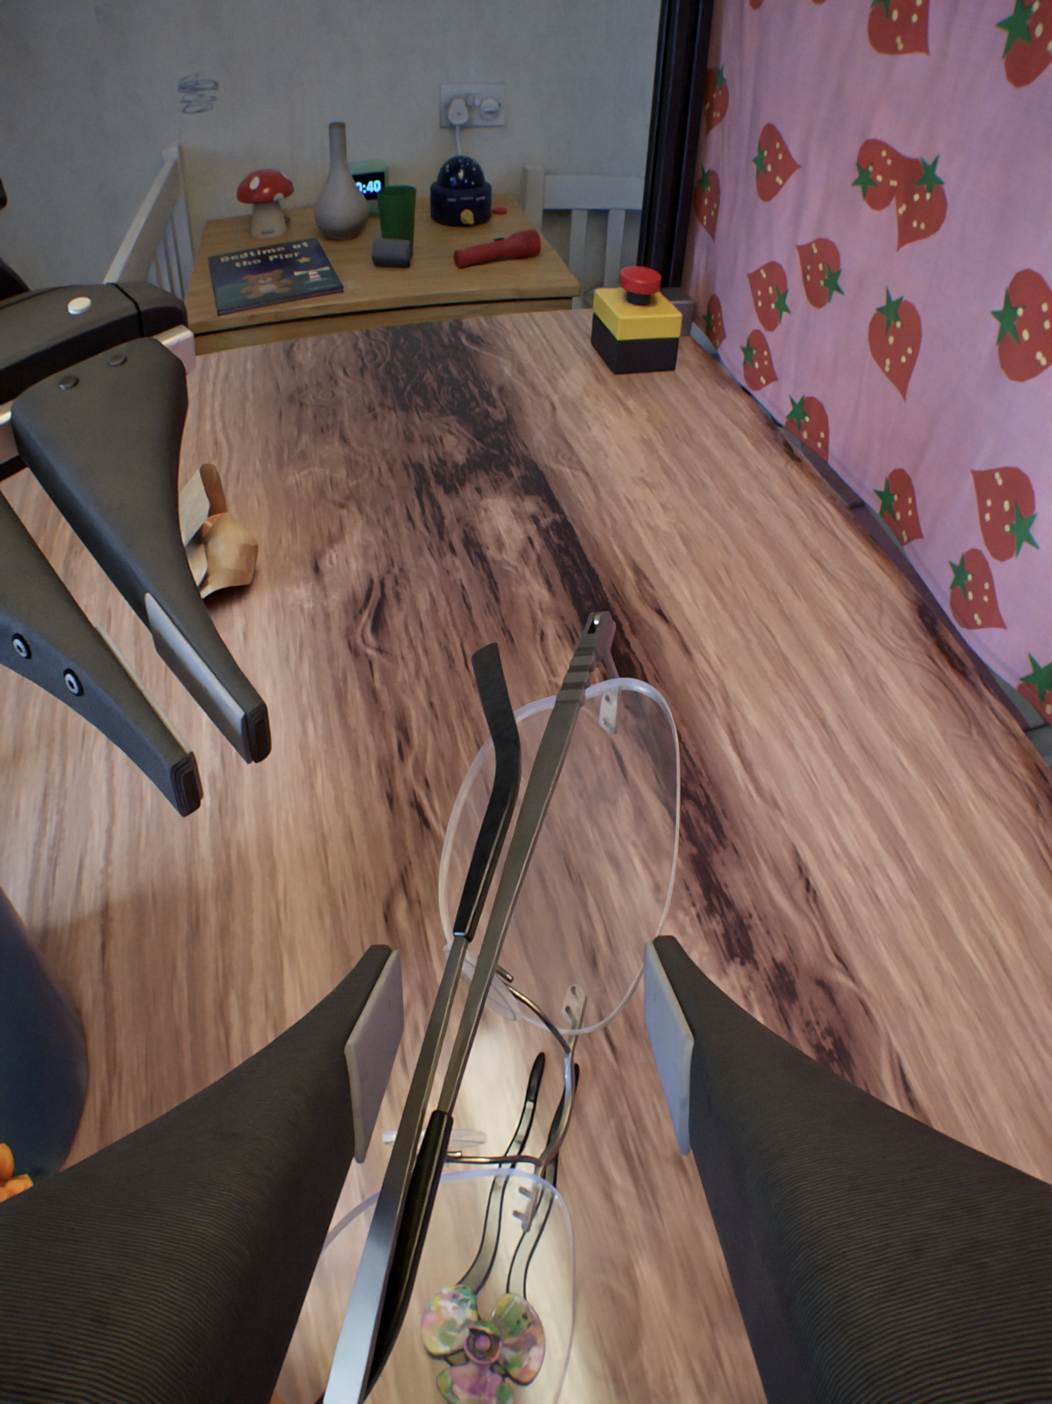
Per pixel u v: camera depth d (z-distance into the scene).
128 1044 0.340
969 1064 0.347
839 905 0.404
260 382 0.737
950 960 0.384
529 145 1.672
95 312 0.170
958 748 0.477
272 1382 0.051
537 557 0.575
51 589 0.127
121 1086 0.327
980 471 0.503
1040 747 1.073
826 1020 0.364
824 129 0.570
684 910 0.401
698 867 0.417
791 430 0.715
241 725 0.123
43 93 1.335
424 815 0.431
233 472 0.635
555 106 1.624
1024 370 0.445
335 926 0.387
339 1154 0.076
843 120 0.547
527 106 1.612
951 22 0.437
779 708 0.492
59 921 0.376
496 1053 0.351
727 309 0.779
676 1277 0.292
